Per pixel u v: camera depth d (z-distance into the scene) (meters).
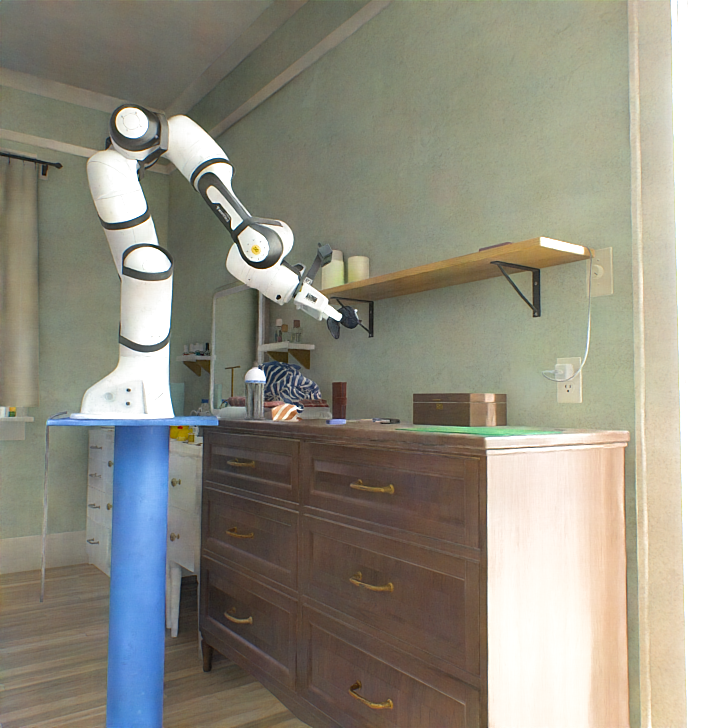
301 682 1.703
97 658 2.334
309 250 2.696
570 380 1.643
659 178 1.463
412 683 1.368
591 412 1.597
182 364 3.780
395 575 1.419
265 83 3.080
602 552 1.420
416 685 1.358
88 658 2.333
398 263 2.224
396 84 2.274
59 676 2.180
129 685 1.430
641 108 1.506
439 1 2.110
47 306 3.647
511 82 1.849
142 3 2.939
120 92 3.794
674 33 1.455
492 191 1.890
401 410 2.179
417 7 2.199
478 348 1.909
